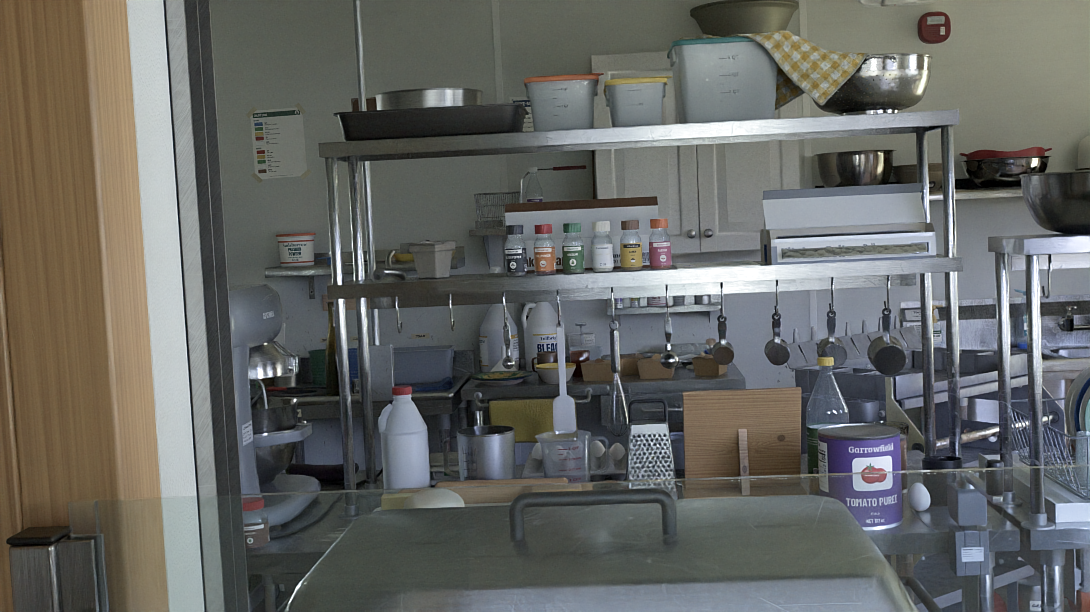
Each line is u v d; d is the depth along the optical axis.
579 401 4.485
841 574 1.006
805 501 1.251
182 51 0.819
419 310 5.175
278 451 2.811
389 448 2.812
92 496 0.716
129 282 0.739
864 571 1.008
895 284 2.835
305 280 5.194
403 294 2.658
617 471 2.901
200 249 0.828
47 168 0.704
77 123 0.702
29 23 0.699
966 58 4.975
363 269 2.897
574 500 1.149
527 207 2.775
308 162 5.159
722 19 4.673
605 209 2.755
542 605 1.012
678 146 4.751
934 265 2.588
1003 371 2.525
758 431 2.704
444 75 5.101
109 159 0.718
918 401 3.437
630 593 1.010
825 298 5.074
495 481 2.746
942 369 3.912
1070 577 2.451
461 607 1.016
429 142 2.632
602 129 2.609
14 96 0.703
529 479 2.744
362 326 2.899
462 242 5.145
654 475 2.682
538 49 5.071
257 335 2.719
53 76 0.701
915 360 3.988
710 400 2.683
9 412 0.716
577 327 5.141
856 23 4.990
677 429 5.146
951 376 2.612
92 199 0.704
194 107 0.847
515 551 1.115
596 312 5.132
